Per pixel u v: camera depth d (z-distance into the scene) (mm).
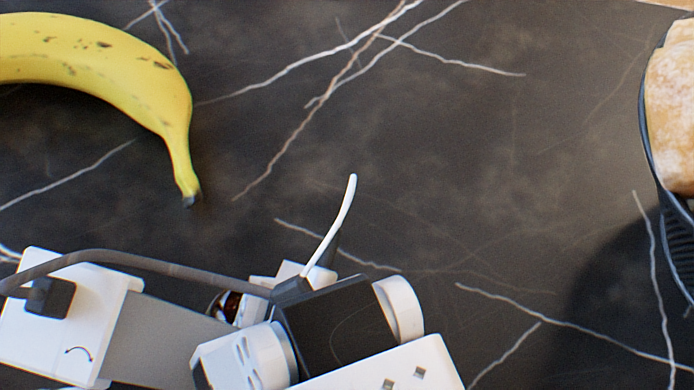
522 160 886
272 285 608
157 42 908
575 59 944
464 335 803
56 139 852
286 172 858
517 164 883
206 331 541
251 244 823
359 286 505
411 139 885
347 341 495
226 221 830
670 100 752
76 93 875
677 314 829
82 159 845
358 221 842
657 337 818
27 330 526
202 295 798
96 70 853
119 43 861
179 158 840
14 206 819
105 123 864
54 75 856
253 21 930
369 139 881
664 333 820
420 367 492
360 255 827
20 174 833
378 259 827
